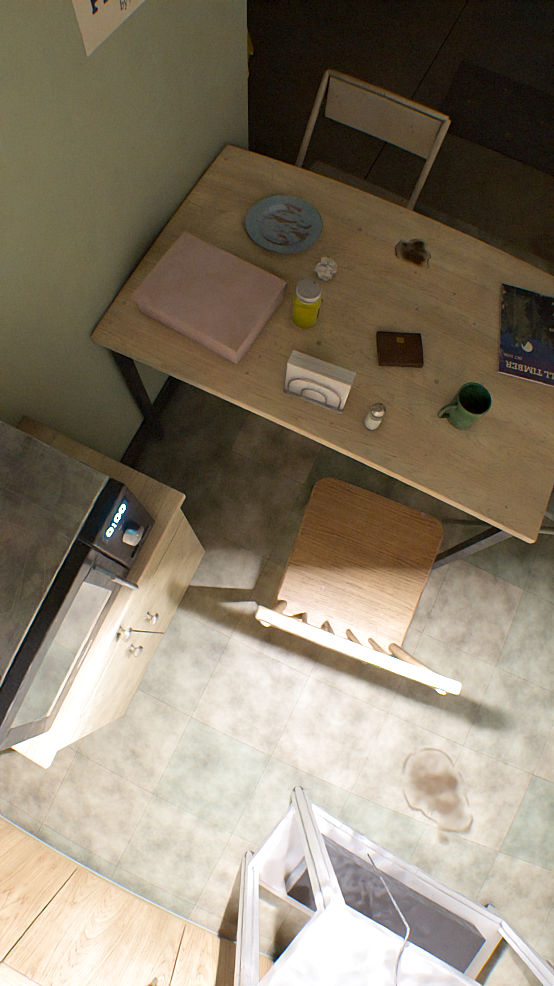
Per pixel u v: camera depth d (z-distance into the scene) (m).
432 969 0.817
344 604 1.444
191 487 1.988
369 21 2.711
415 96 2.533
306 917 1.615
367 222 1.409
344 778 1.740
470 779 1.734
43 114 0.803
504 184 2.379
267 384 1.284
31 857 1.434
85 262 1.158
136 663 1.545
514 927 1.458
